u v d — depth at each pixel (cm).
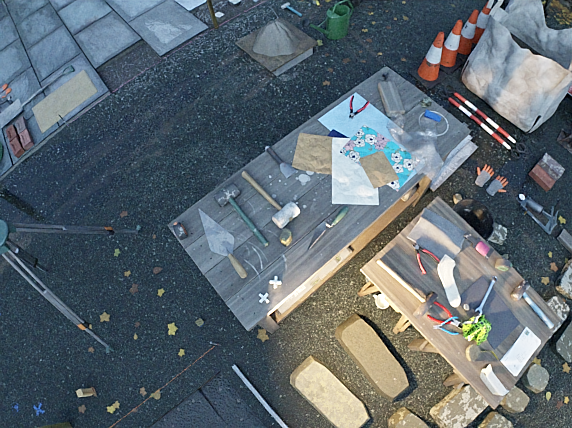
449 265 162.6
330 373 203.7
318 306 228.4
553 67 216.1
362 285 232.7
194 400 208.6
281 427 197.5
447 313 154.1
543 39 271.9
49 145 296.3
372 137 175.4
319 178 167.6
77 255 249.5
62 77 331.4
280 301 144.7
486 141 275.7
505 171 263.4
